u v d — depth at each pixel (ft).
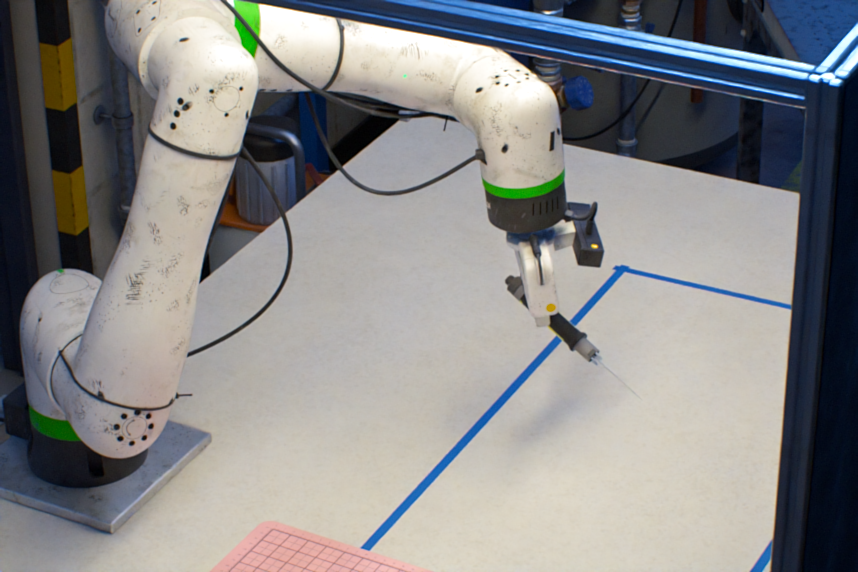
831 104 4.156
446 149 11.987
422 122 12.286
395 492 9.193
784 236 11.081
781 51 13.147
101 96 13.943
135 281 8.248
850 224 4.347
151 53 8.212
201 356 10.155
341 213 11.359
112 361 8.324
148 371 8.345
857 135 4.249
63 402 8.562
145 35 8.216
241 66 7.988
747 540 8.859
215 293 10.659
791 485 4.610
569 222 9.304
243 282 10.749
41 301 8.916
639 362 10.058
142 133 14.491
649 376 9.953
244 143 13.796
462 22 4.457
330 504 9.124
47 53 13.421
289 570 8.715
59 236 14.066
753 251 10.950
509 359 10.097
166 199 8.134
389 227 11.219
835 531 4.841
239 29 8.565
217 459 9.421
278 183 13.905
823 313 4.381
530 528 8.958
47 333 8.757
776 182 16.983
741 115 14.456
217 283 10.744
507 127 8.828
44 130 13.730
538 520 9.006
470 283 10.710
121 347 8.301
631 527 8.952
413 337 10.278
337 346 10.217
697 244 11.020
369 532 8.950
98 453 9.152
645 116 16.145
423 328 10.348
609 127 15.550
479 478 9.274
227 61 7.962
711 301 10.528
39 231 14.141
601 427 9.597
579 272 10.790
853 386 4.704
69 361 8.582
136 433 8.448
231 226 14.113
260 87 8.770
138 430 8.446
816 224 4.304
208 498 9.170
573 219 9.155
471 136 12.123
